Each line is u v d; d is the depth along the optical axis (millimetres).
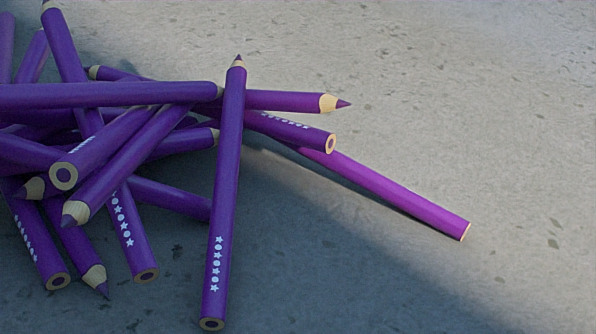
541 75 504
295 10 518
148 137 323
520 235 380
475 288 348
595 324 343
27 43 439
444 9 554
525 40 537
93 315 304
